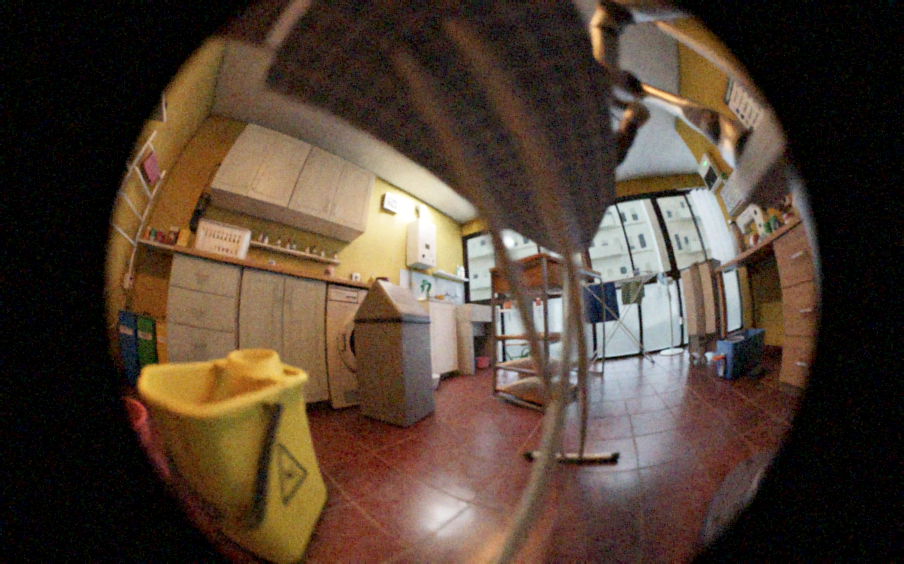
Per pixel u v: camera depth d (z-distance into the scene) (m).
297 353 0.967
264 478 0.112
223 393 0.247
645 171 1.890
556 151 0.309
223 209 0.810
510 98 0.130
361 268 2.090
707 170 0.701
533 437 0.810
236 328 0.660
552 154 0.318
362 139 1.687
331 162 1.495
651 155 1.554
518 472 0.549
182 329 0.306
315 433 0.714
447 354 2.344
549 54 0.121
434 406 1.368
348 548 0.136
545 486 0.174
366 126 0.238
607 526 0.162
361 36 0.082
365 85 0.162
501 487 0.473
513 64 0.148
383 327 1.106
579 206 0.491
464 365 2.500
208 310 0.496
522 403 1.250
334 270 1.820
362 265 2.105
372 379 1.083
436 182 2.632
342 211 1.618
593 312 2.036
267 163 0.949
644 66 0.460
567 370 0.306
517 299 0.254
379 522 0.273
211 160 0.541
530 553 0.162
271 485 0.133
